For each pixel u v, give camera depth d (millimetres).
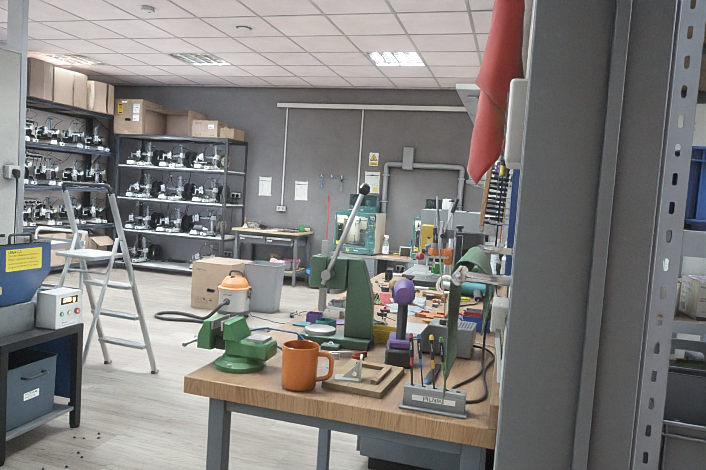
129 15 5073
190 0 4542
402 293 1423
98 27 5551
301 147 8124
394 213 7791
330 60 6296
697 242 771
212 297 5967
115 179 8371
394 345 1438
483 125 859
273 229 7921
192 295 6033
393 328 1724
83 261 3700
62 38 6100
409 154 7608
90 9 4969
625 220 547
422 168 7653
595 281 548
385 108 7715
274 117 8218
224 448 1301
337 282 1588
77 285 6804
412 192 7707
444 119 7540
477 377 1403
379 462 2716
